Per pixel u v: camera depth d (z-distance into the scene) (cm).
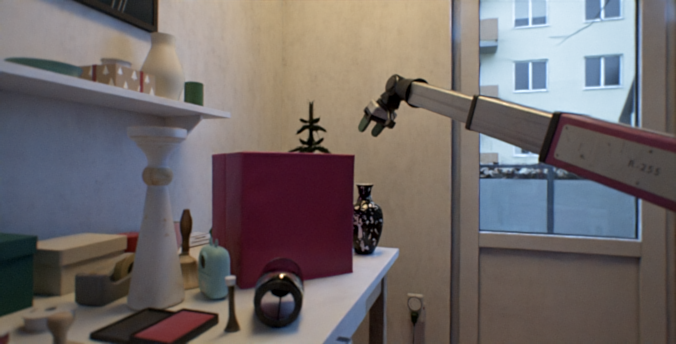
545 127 75.9
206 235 122.6
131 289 67.4
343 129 192.4
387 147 185.5
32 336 56.3
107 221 103.5
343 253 89.4
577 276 171.0
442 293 177.0
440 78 178.0
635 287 164.3
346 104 192.0
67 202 93.0
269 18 189.3
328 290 78.0
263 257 80.0
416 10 181.6
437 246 177.9
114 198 105.6
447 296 176.3
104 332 56.9
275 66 195.6
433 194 178.6
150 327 56.1
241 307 68.2
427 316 179.1
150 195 69.0
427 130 179.7
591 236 169.6
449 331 179.0
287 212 82.5
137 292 66.5
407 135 182.5
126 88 90.9
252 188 78.9
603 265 168.0
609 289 167.2
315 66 197.3
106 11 100.7
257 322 61.7
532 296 176.6
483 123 89.8
